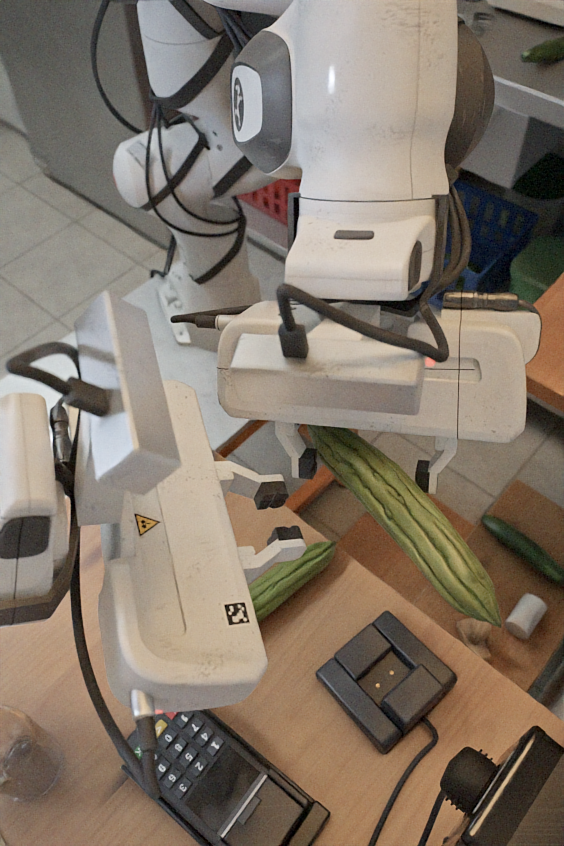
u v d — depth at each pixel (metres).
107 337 0.300
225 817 0.626
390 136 0.369
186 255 1.111
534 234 1.913
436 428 0.444
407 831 0.646
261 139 0.429
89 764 0.689
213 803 0.632
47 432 0.320
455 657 0.739
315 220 0.395
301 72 0.384
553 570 1.102
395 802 0.661
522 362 0.415
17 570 0.327
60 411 0.428
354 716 0.686
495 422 0.432
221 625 0.359
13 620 0.344
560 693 1.097
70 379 0.274
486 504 1.704
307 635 0.758
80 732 0.707
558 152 1.916
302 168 0.421
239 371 0.335
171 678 0.329
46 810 0.666
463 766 0.462
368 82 0.357
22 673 0.743
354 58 0.355
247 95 0.435
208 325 0.478
